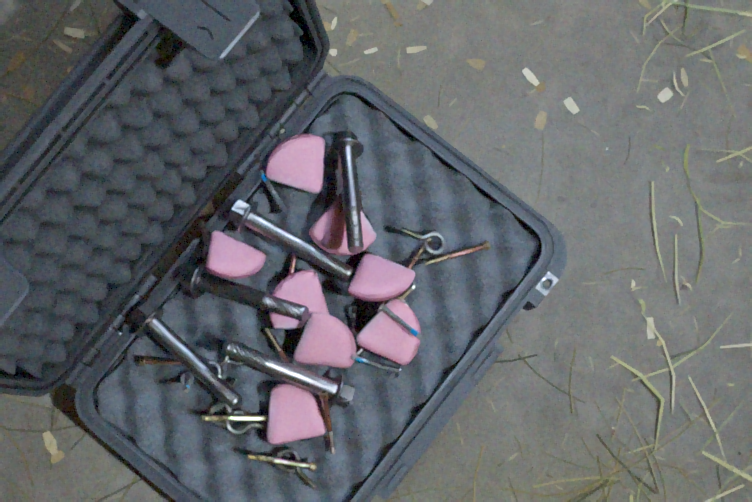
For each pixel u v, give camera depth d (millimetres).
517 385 1049
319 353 943
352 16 1097
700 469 1038
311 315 931
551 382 1049
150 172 840
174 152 866
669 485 1036
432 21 1096
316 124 994
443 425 955
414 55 1092
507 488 1036
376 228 989
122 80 686
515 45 1093
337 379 947
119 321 962
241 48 827
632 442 1042
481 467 1039
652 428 1043
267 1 826
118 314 961
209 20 662
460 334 977
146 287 965
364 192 988
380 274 941
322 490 962
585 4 1098
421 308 981
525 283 971
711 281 1062
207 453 960
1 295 639
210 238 957
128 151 786
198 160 921
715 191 1073
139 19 668
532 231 1010
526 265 989
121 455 952
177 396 969
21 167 655
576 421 1044
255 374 970
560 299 1060
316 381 929
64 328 904
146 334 979
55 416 1046
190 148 891
